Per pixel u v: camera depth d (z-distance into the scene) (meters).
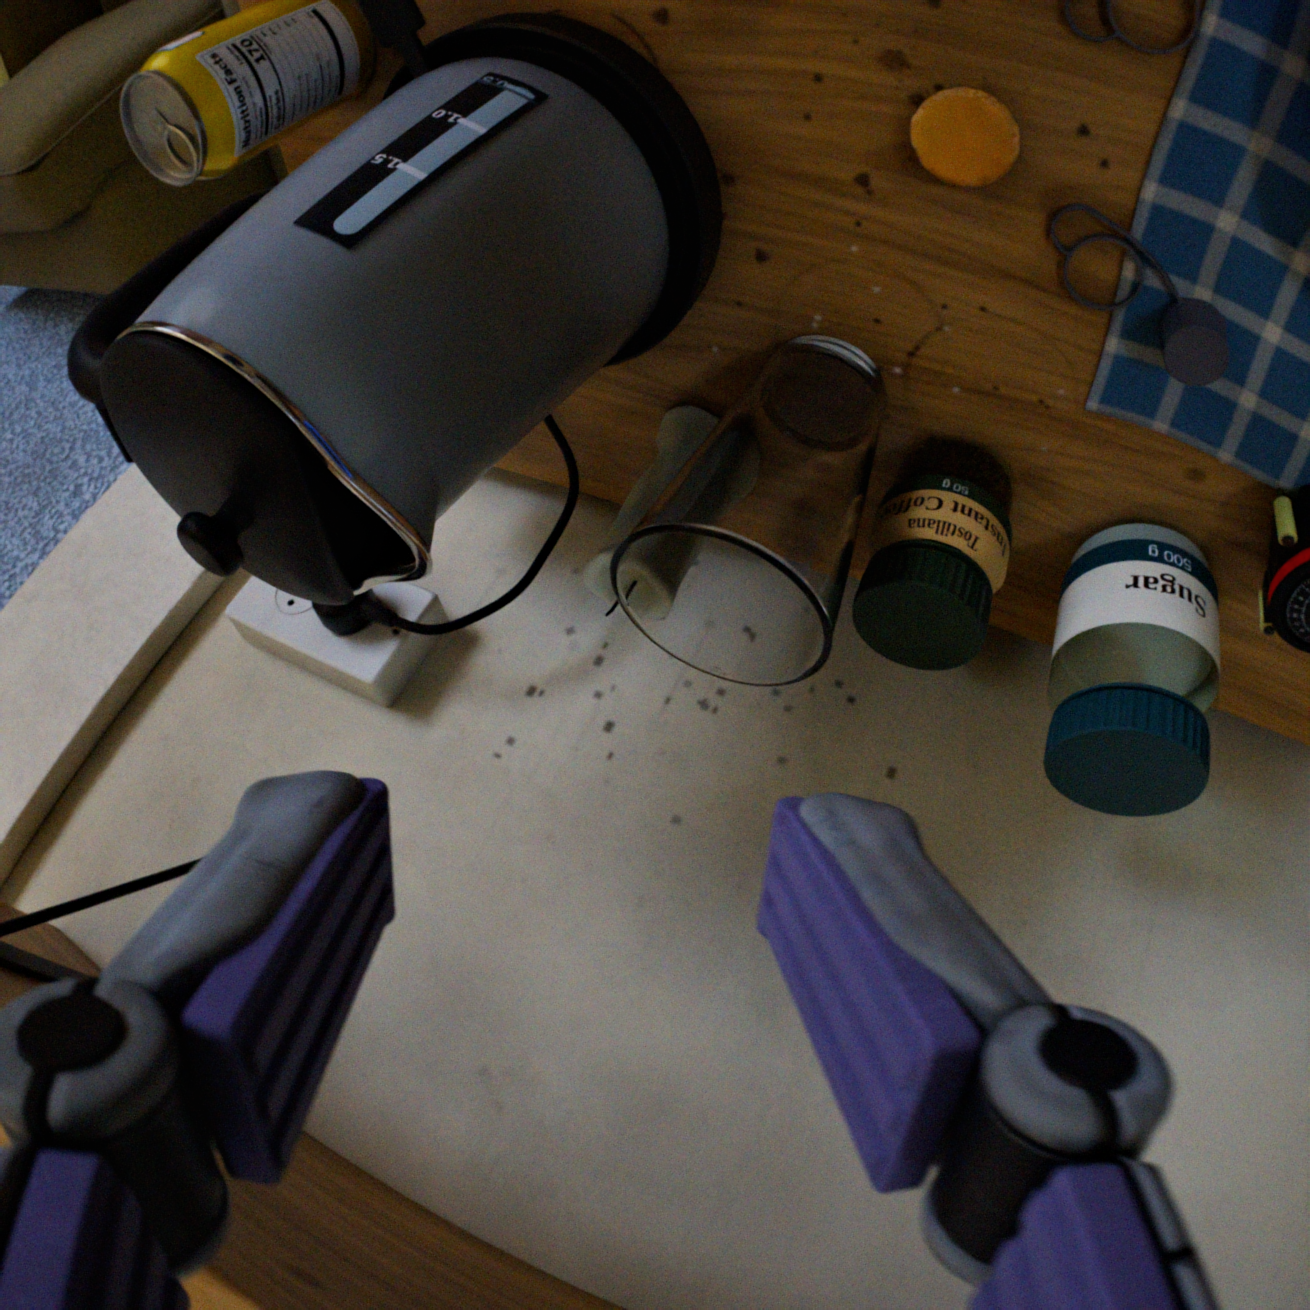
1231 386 0.255
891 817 0.068
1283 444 0.258
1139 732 0.266
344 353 0.195
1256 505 0.289
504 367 0.238
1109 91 0.197
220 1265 0.140
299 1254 0.174
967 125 0.219
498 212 0.225
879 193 0.270
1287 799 0.380
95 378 0.237
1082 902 0.361
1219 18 0.154
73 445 0.618
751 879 0.381
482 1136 0.312
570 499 0.454
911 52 0.219
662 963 0.359
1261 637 0.341
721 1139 0.310
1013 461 0.343
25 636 0.462
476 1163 0.305
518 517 0.528
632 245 0.273
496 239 0.225
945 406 0.337
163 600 0.473
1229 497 0.294
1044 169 0.232
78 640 0.457
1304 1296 0.214
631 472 0.472
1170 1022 0.319
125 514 0.525
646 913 0.373
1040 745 0.415
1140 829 0.381
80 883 0.381
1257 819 0.376
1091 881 0.367
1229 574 0.325
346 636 0.439
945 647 0.320
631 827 0.400
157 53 0.218
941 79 0.223
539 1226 0.288
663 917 0.372
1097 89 0.198
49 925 0.352
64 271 0.658
